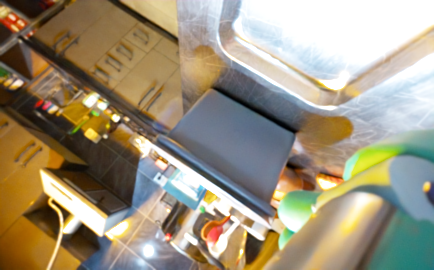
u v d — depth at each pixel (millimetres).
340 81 167
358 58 144
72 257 1338
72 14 1615
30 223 1377
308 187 413
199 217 896
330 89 176
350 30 132
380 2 112
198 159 247
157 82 1498
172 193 639
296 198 91
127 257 1643
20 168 1476
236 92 284
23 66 2086
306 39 155
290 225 90
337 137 232
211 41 193
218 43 189
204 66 277
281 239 104
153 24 1738
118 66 1510
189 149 263
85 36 1564
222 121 283
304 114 233
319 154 288
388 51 129
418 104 147
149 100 1449
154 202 1789
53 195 1414
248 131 276
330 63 159
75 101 2011
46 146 1539
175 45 1614
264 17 160
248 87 256
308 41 155
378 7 114
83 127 1938
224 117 286
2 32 2183
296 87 186
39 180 1463
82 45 1537
